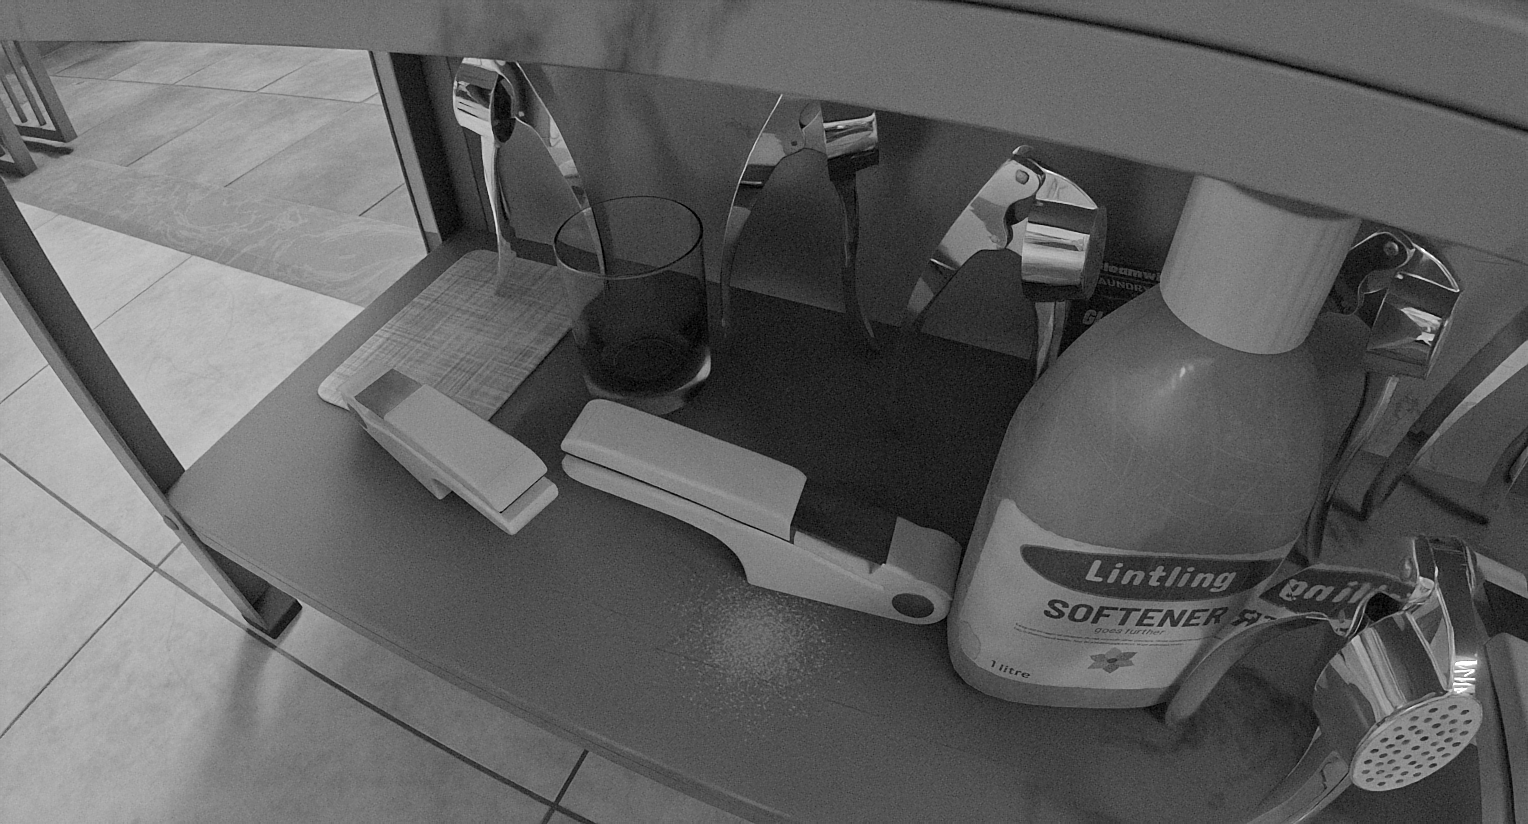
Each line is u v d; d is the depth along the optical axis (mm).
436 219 616
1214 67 83
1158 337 223
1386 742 166
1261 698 333
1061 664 306
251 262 874
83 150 1196
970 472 441
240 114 1239
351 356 522
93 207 1013
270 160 1092
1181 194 417
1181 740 322
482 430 365
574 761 461
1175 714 320
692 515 366
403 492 437
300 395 498
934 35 94
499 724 478
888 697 346
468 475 344
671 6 105
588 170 477
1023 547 272
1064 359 258
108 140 1217
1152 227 437
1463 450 429
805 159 503
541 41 117
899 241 515
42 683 478
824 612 379
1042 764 319
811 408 481
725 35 105
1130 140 92
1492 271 359
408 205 958
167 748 452
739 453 366
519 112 451
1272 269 189
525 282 578
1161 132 90
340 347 533
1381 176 81
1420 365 285
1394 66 73
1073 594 274
